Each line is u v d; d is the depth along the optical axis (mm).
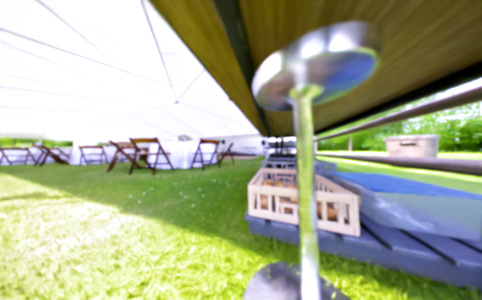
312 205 175
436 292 244
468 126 7344
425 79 323
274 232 392
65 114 5722
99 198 784
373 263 301
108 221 517
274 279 263
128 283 269
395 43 212
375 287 243
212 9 157
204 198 757
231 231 440
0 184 1199
